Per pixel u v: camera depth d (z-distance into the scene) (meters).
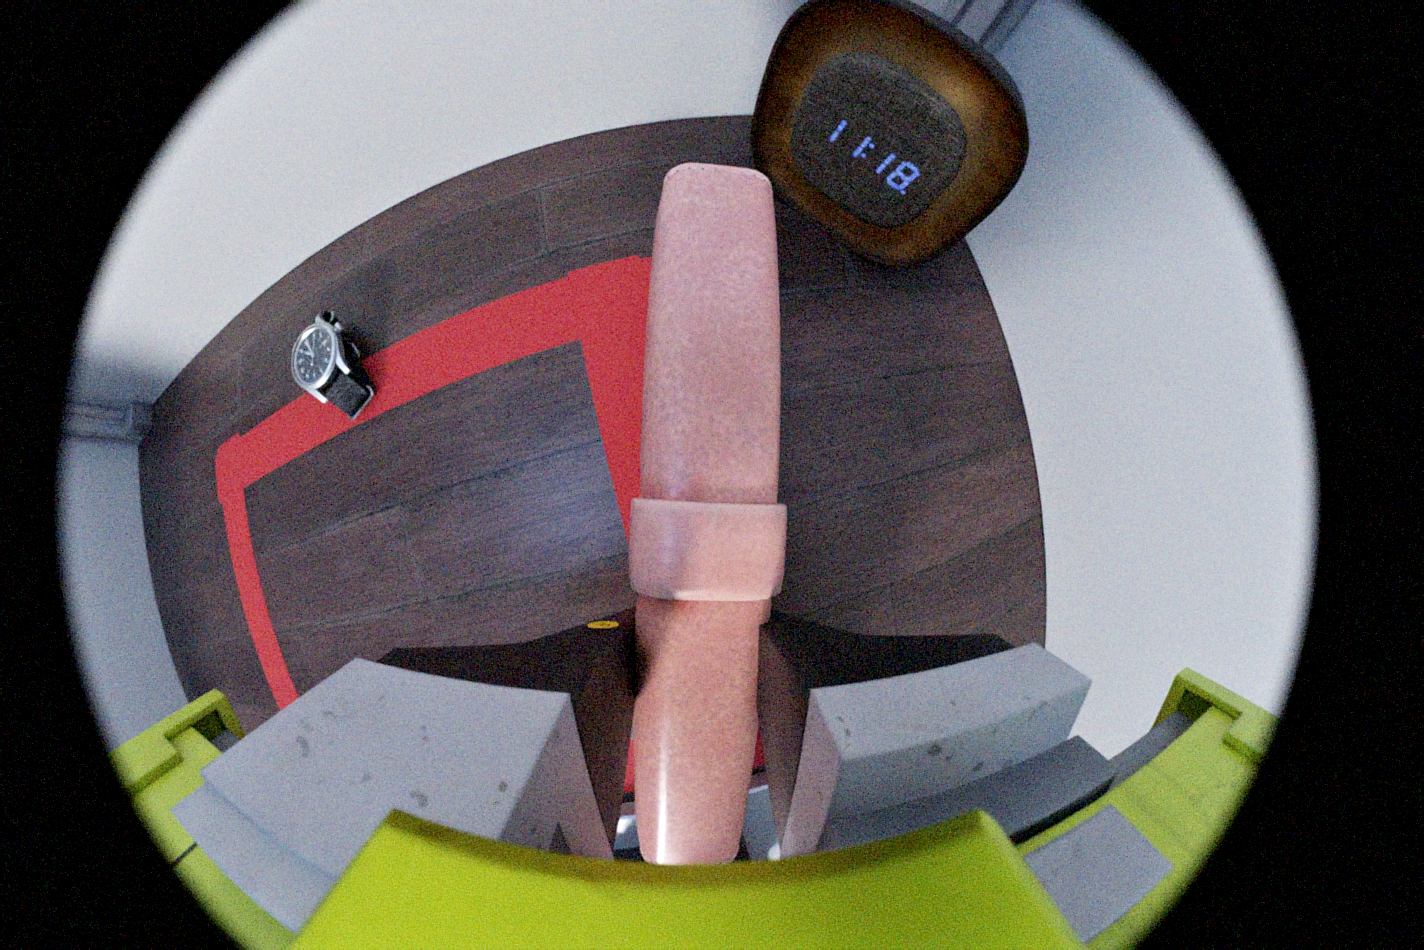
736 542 0.067
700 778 0.070
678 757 0.070
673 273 0.069
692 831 0.071
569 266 0.163
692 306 0.068
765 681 0.063
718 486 0.069
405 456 0.159
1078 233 0.100
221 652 0.147
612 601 0.168
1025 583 0.184
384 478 0.159
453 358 0.160
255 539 0.151
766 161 0.152
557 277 0.163
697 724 0.070
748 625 0.070
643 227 0.165
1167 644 0.091
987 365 0.179
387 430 0.158
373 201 0.141
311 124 0.072
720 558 0.067
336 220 0.137
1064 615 0.169
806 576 0.173
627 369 0.166
